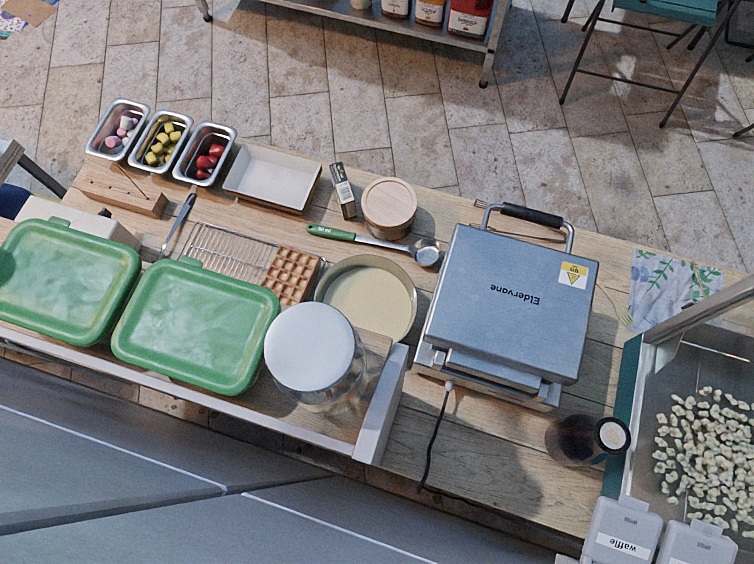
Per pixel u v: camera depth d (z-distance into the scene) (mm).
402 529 749
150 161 1256
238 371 569
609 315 1143
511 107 2327
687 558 560
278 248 1148
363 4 2208
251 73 2426
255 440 1824
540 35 2481
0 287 611
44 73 2448
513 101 2339
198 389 636
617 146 2241
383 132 2291
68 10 2591
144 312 596
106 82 2422
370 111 2334
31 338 612
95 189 1234
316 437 565
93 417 838
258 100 2368
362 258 1115
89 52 2490
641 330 1129
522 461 1037
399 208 1148
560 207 2138
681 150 2227
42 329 588
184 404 1874
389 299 1115
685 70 2383
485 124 2297
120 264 619
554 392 976
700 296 1154
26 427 516
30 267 620
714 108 2303
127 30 2537
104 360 602
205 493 507
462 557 668
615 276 1176
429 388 1093
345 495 992
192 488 488
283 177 1257
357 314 1104
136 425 959
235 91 2389
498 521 1716
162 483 461
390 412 698
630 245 1204
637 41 2451
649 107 2312
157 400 1882
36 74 2446
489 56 2185
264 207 1259
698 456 919
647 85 2147
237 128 2313
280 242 1224
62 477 357
